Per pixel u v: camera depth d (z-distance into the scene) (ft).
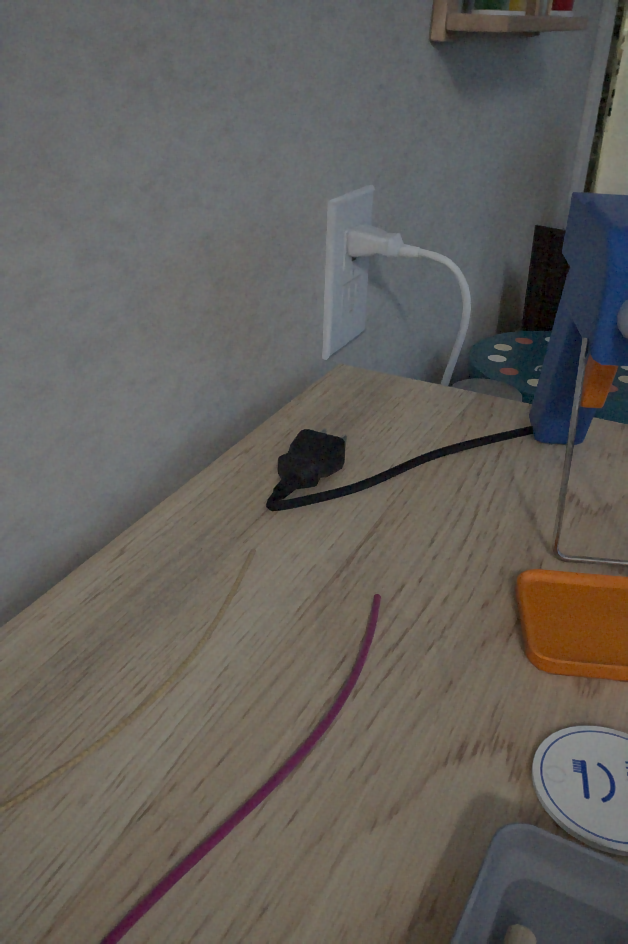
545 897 0.764
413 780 0.892
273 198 1.605
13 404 1.108
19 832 0.821
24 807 0.847
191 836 0.823
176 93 1.259
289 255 1.723
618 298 1.102
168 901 0.763
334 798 0.868
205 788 0.874
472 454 1.551
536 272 3.136
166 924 0.744
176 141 1.288
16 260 1.051
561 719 0.975
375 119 1.950
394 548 1.273
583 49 3.930
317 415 1.678
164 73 1.222
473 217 2.914
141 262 1.283
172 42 1.222
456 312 3.016
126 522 1.419
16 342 1.086
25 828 0.825
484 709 0.985
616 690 1.020
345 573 1.214
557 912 0.751
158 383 1.405
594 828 0.833
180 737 0.934
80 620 1.104
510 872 0.782
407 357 2.619
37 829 0.825
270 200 1.596
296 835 0.828
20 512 1.172
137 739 0.929
